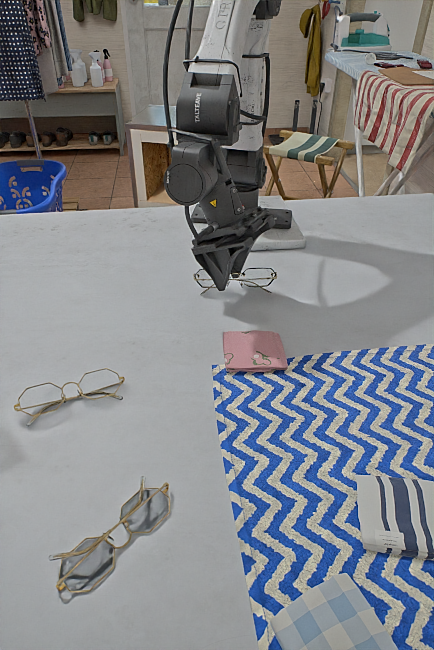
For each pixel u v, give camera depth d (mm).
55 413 574
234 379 615
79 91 3240
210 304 753
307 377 618
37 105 3292
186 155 577
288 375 621
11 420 565
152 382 616
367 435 543
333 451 526
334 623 382
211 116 607
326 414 568
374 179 3198
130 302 757
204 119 612
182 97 611
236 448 529
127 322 716
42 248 896
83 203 2882
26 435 548
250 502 477
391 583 415
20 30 1809
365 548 438
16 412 575
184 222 984
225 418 563
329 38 3295
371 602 403
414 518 453
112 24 3349
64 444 538
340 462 514
